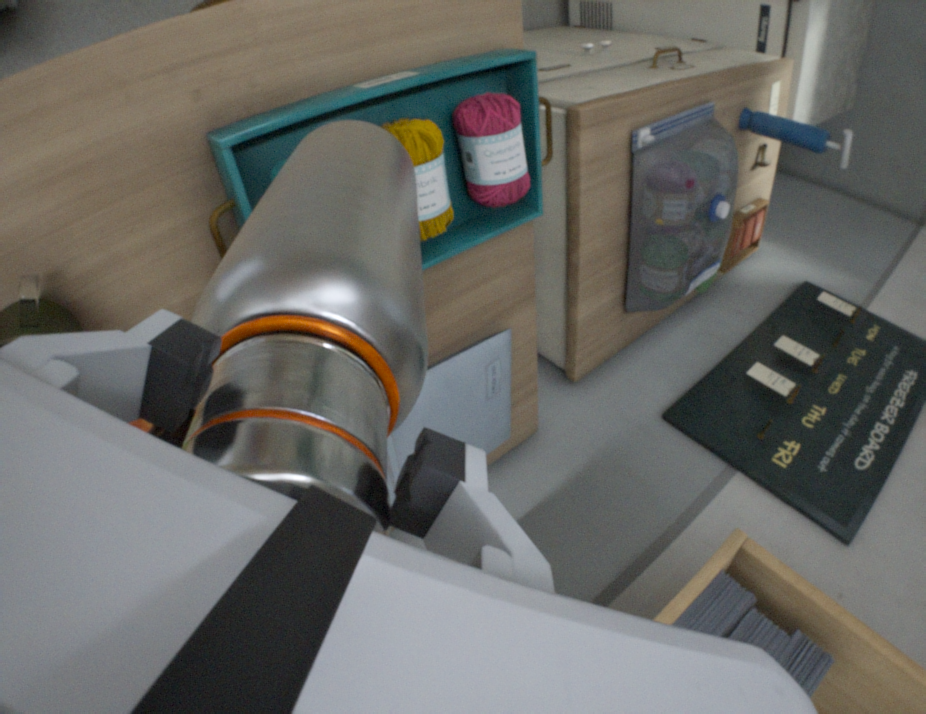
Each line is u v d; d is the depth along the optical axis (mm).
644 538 799
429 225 500
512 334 787
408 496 104
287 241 133
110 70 316
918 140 1355
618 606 719
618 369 1099
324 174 179
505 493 898
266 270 125
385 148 233
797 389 921
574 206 813
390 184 199
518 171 534
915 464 807
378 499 102
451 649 54
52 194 332
